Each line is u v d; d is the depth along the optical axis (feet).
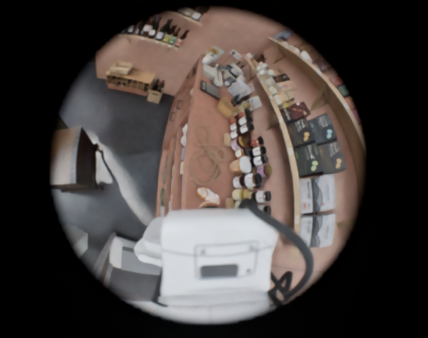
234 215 0.173
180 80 4.537
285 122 1.592
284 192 2.004
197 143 1.877
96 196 2.536
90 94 2.562
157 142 4.509
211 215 0.174
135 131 3.981
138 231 3.170
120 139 3.531
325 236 0.708
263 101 2.777
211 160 1.969
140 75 3.398
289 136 1.546
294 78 1.804
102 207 2.588
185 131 2.579
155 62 3.265
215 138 2.164
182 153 2.519
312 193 1.098
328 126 0.933
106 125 3.180
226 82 3.026
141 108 4.292
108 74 2.416
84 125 2.475
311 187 1.144
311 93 1.473
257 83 2.997
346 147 0.889
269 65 2.497
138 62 2.993
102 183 2.802
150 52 2.680
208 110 2.263
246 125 2.079
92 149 2.147
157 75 4.017
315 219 0.952
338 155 0.811
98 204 2.514
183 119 2.498
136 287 2.021
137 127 4.061
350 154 0.809
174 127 3.157
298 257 1.221
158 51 2.738
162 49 2.687
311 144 1.198
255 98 3.010
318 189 1.025
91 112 2.692
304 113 1.276
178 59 3.336
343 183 0.909
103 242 2.151
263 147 2.116
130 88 3.672
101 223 2.377
